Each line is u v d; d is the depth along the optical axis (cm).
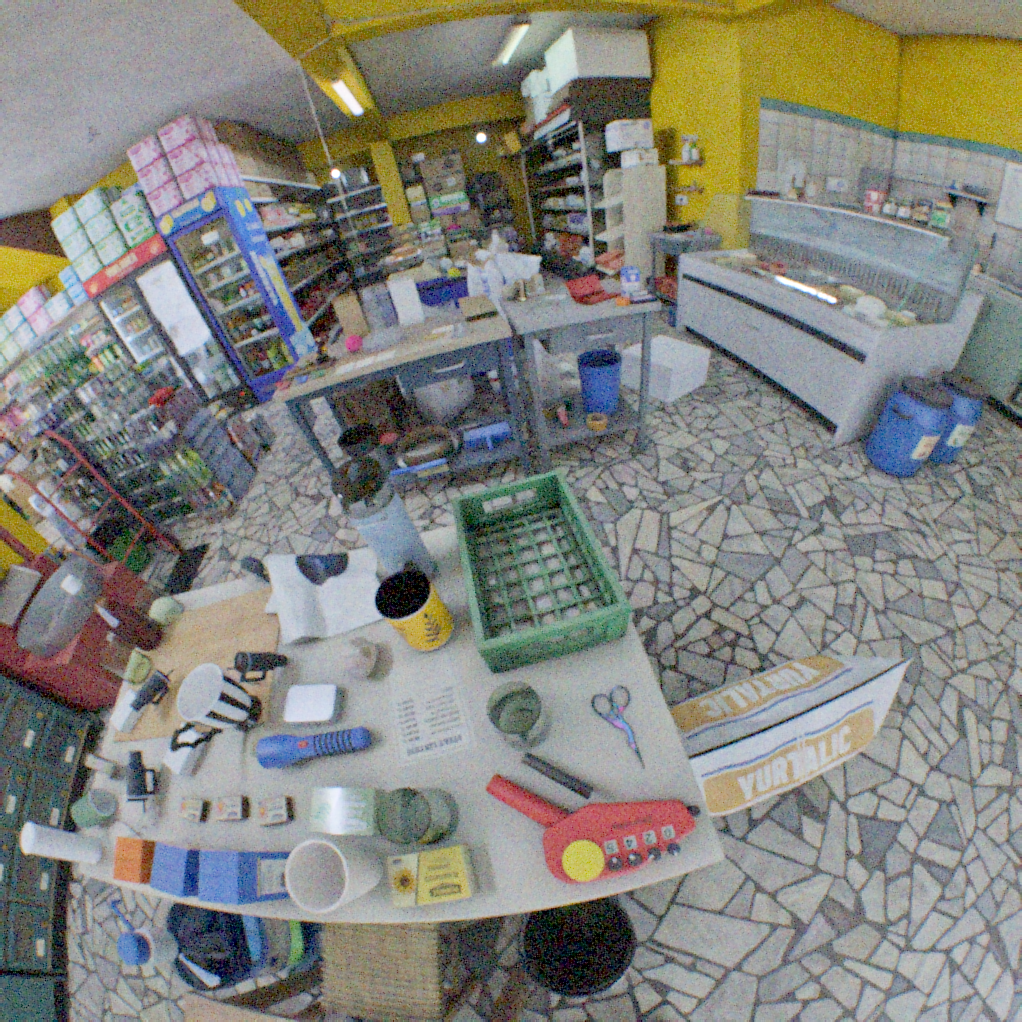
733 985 52.6
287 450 272.1
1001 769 62.0
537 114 320.0
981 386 122.4
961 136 113.6
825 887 63.3
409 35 179.1
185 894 25.7
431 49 214.6
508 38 205.7
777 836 76.9
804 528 145.0
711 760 51.6
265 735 50.0
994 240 84.9
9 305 208.6
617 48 199.2
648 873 32.4
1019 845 43.7
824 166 200.2
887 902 53.7
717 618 126.9
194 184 197.6
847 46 116.0
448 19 126.2
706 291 246.1
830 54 125.7
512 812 39.6
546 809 36.9
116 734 50.7
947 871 51.4
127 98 107.6
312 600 63.9
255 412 271.3
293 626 59.3
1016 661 80.7
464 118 414.2
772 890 67.5
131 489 206.8
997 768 62.9
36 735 90.5
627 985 58.9
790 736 51.7
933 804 66.1
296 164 386.0
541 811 36.8
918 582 114.9
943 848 56.4
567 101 250.0
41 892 56.7
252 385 344.5
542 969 50.9
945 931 39.8
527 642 46.2
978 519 124.3
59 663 97.8
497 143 500.7
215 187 204.9
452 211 486.4
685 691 112.1
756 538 146.7
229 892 26.1
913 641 101.3
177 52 92.5
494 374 256.8
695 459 186.2
